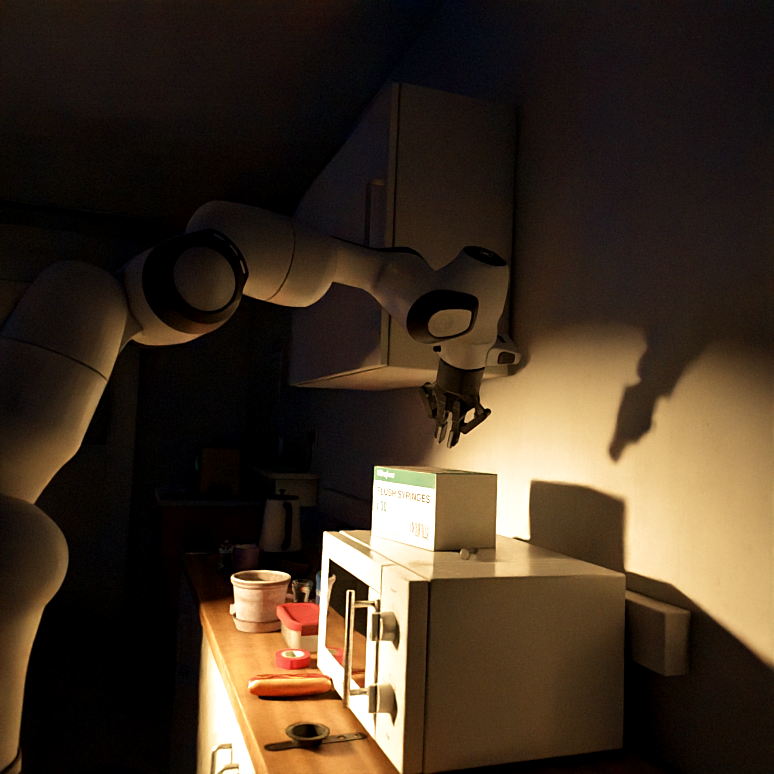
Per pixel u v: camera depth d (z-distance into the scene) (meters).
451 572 1.044
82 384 0.715
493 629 1.021
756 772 0.941
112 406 4.745
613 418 1.247
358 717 1.147
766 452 0.950
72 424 0.711
